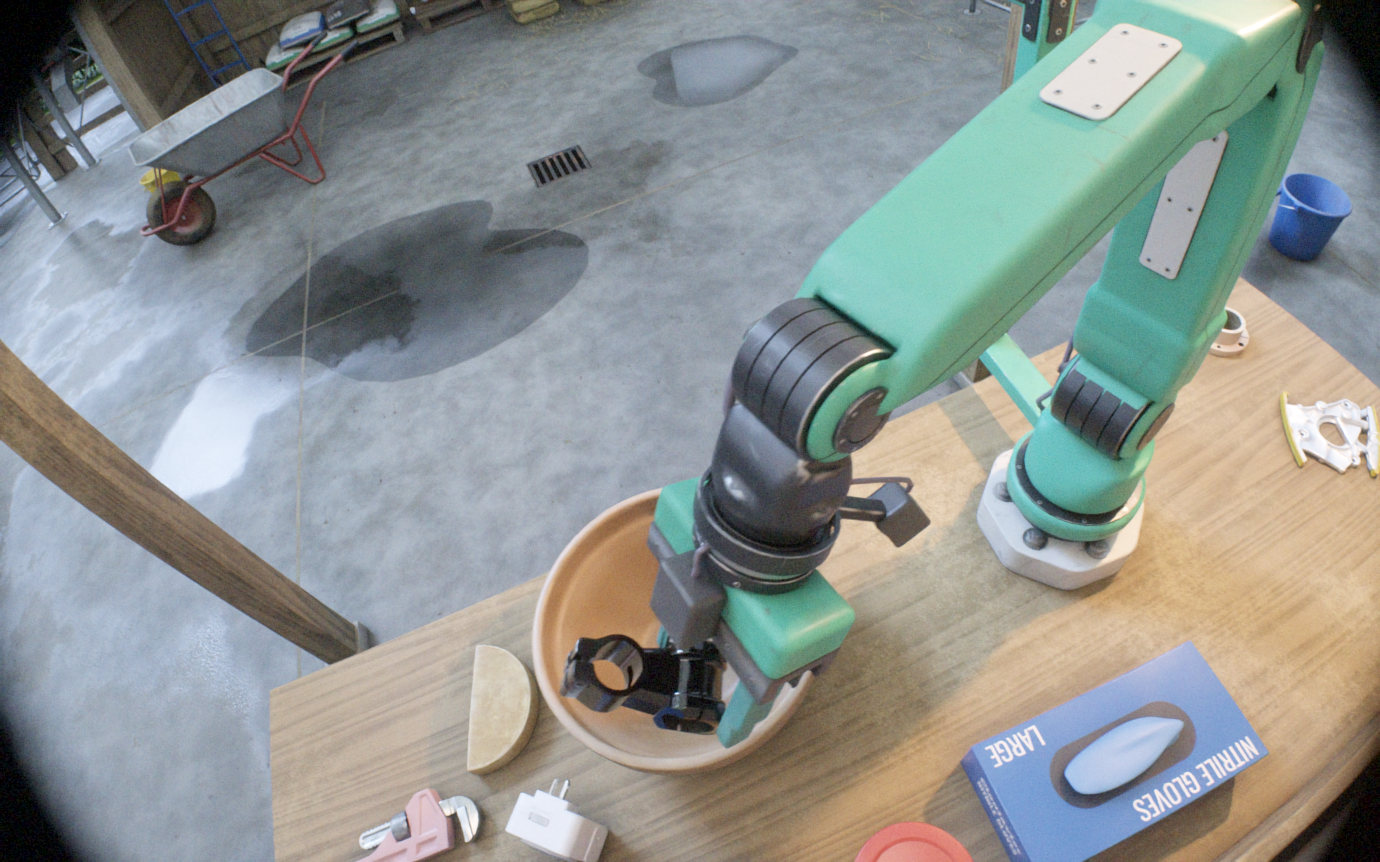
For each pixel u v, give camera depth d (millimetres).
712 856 594
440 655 771
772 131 3125
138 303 3312
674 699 372
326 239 3274
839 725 648
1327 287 1964
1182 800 493
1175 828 530
